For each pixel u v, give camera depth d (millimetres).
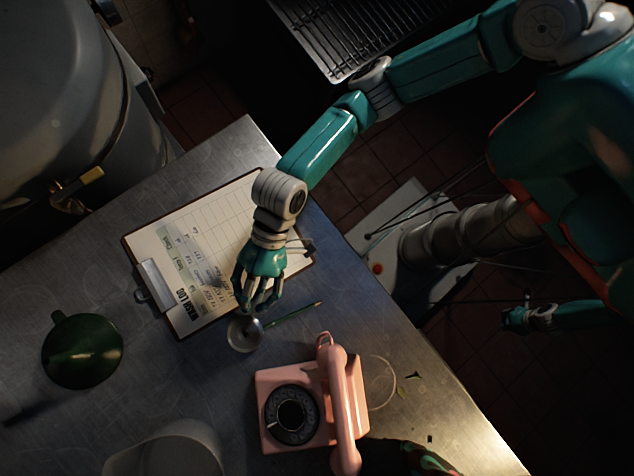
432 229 1305
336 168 1840
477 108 2017
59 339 703
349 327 837
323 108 1675
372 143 1890
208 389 773
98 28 735
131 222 799
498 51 600
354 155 1865
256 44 1875
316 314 830
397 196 1724
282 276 719
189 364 774
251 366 792
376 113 774
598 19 518
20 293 746
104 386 744
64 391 732
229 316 801
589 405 1855
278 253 696
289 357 807
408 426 824
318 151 689
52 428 719
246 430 772
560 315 1070
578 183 665
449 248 1210
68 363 678
